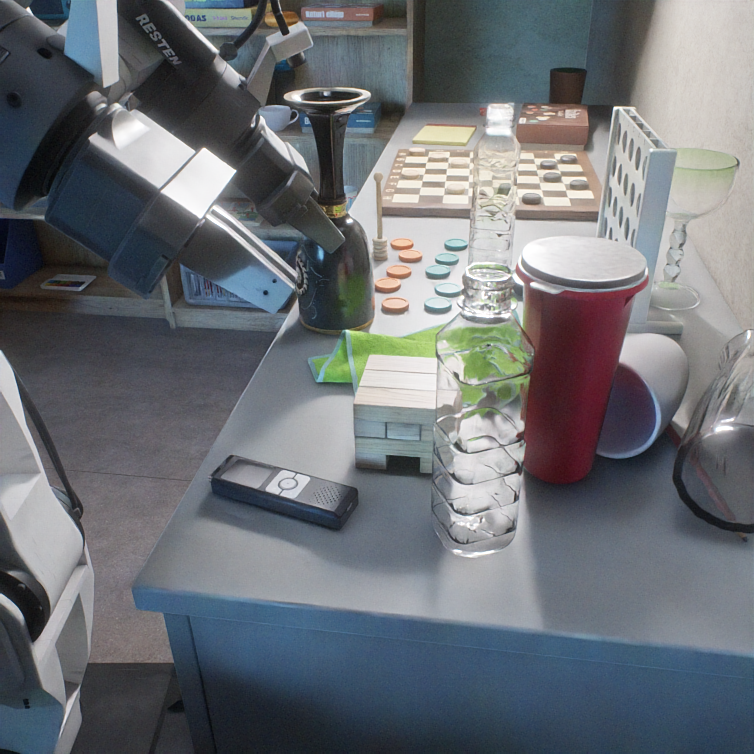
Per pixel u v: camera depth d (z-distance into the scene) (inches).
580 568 19.36
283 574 19.33
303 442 24.33
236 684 21.02
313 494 21.20
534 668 18.86
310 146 107.21
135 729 47.30
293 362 28.88
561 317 19.02
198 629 20.07
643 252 28.69
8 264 113.88
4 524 31.02
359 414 22.09
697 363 28.34
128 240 14.03
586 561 19.57
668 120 47.50
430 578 19.13
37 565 32.76
